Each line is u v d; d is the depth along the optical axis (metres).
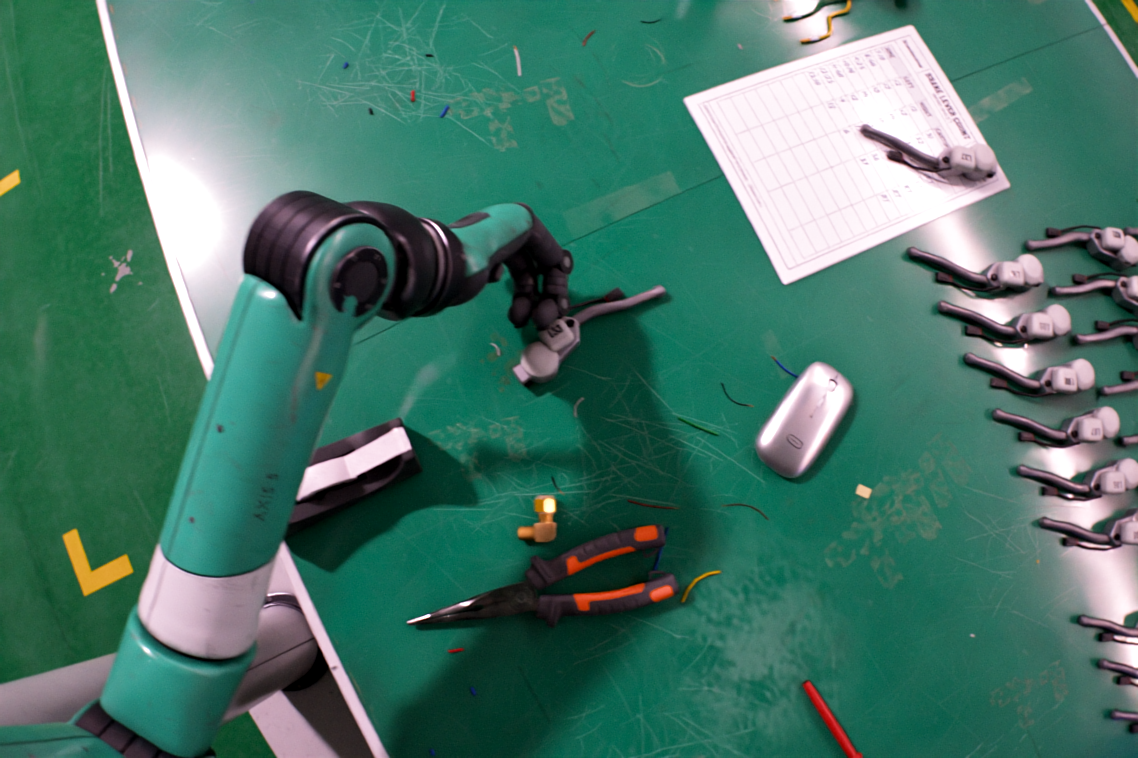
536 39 0.749
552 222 0.717
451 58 0.744
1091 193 0.737
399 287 0.448
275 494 0.424
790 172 0.728
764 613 0.662
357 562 0.664
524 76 0.742
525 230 0.574
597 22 0.754
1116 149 0.748
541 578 0.644
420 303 0.466
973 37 0.765
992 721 0.646
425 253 0.451
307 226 0.393
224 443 0.405
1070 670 0.654
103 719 0.412
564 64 0.745
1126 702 0.647
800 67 0.748
